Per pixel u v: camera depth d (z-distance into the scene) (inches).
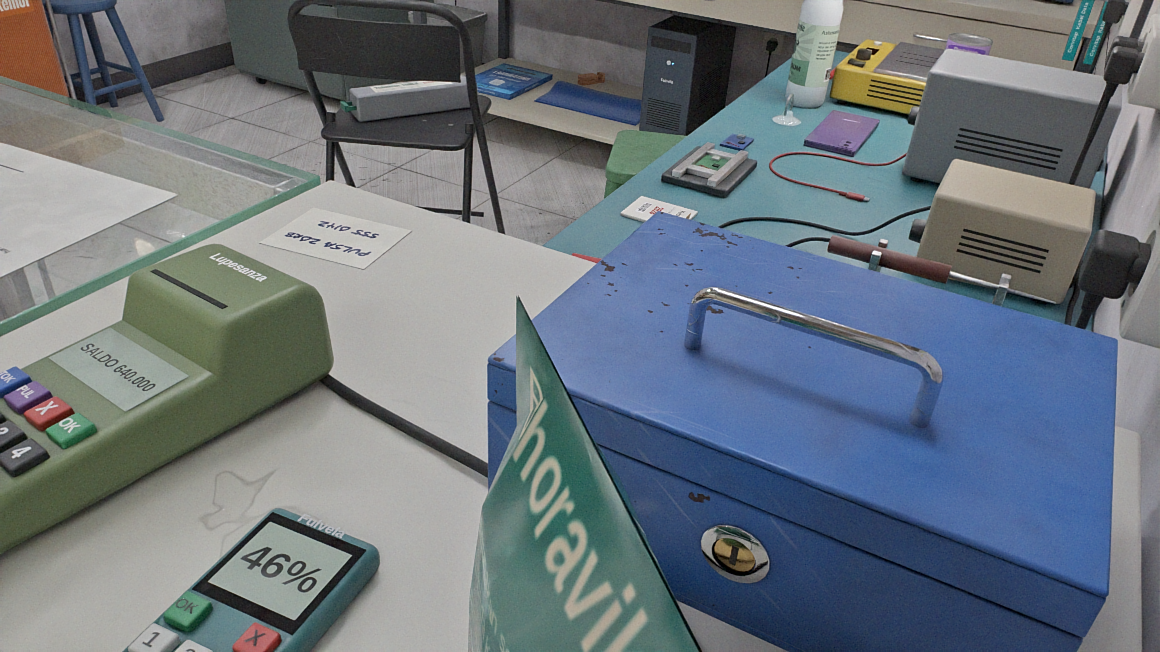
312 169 116.99
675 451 12.26
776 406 12.63
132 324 16.80
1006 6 88.00
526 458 7.75
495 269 22.22
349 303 20.47
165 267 17.05
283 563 13.19
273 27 133.39
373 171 117.58
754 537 12.26
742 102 55.34
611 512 6.40
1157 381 21.83
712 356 13.61
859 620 12.07
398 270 21.89
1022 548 10.55
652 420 12.23
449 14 71.54
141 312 16.62
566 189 116.32
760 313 12.81
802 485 11.47
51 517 13.75
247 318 15.59
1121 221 37.11
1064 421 12.73
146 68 137.69
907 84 53.33
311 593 12.76
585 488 6.86
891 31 92.92
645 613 5.88
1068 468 11.85
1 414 14.43
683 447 12.16
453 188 114.51
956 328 14.73
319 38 73.63
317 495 15.21
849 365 13.62
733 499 12.20
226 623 12.27
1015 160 42.79
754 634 13.22
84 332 18.88
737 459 11.81
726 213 41.40
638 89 133.68
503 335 19.72
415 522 14.81
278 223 23.64
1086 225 33.66
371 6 71.40
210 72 147.97
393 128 82.73
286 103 137.60
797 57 53.77
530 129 134.27
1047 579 10.35
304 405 17.24
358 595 13.47
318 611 12.56
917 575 11.25
